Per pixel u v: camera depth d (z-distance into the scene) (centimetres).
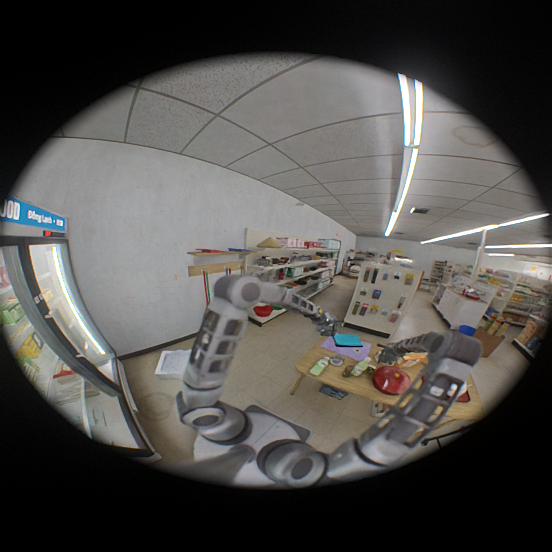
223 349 29.0
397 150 66.5
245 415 27.4
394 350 51.7
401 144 56.4
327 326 70.6
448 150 36.1
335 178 159.9
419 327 193.1
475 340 11.8
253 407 63.1
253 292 34.2
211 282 183.4
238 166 141.2
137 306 113.6
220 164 132.5
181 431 36.2
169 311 143.8
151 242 115.0
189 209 134.3
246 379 111.7
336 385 57.3
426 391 11.2
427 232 370.7
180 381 92.7
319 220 388.4
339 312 283.9
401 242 735.2
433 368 14.1
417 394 11.4
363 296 199.9
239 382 106.4
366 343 96.8
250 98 32.6
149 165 80.9
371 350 87.1
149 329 124.7
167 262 133.4
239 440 16.0
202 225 153.0
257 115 51.3
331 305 321.5
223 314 29.5
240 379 110.8
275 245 197.6
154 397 62.9
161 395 68.0
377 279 183.3
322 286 411.2
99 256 78.3
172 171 101.1
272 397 89.2
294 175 166.0
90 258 71.9
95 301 78.4
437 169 67.6
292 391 90.7
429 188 110.7
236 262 205.6
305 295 331.4
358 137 65.2
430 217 218.6
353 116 41.6
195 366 25.9
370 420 49.3
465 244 359.8
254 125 63.9
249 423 23.6
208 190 141.6
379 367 66.9
